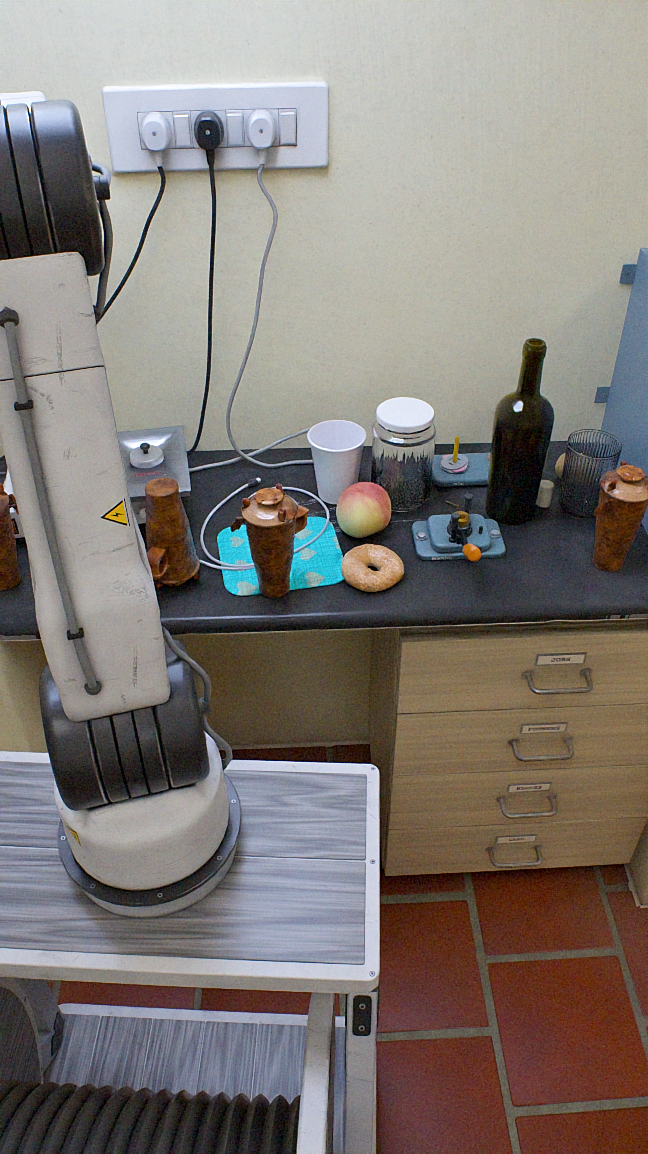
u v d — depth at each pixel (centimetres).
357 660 186.3
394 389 144.8
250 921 83.0
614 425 144.8
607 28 111.3
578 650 130.6
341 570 124.1
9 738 130.1
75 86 113.1
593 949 165.7
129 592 64.7
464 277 132.8
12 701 126.0
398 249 129.5
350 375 142.7
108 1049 137.7
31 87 112.9
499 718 140.0
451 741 143.3
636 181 124.3
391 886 176.1
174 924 82.7
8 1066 106.7
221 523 135.1
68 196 52.7
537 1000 158.3
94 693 67.4
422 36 111.2
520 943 166.6
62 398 58.3
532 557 128.5
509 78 114.9
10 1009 107.3
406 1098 145.9
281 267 130.5
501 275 132.8
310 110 115.7
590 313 137.4
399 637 129.9
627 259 131.9
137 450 132.0
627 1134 141.0
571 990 159.6
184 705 72.2
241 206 124.4
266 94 114.2
